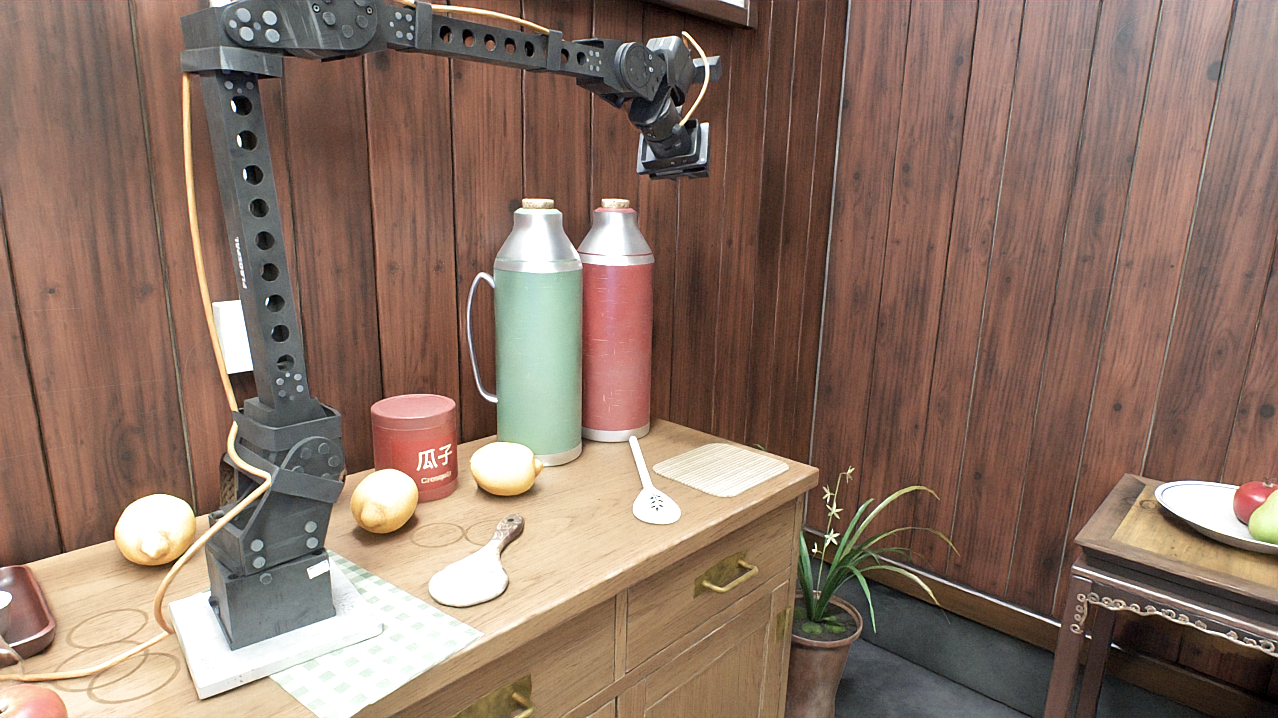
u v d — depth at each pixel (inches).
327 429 26.38
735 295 68.37
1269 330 55.15
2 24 28.55
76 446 32.99
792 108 69.55
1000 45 64.71
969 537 73.76
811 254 77.06
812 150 73.48
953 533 74.84
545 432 42.95
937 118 69.37
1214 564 45.45
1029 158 64.55
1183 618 44.86
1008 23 63.99
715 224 64.16
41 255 30.82
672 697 38.68
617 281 45.32
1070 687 50.19
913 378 75.15
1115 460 63.74
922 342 73.89
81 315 32.24
